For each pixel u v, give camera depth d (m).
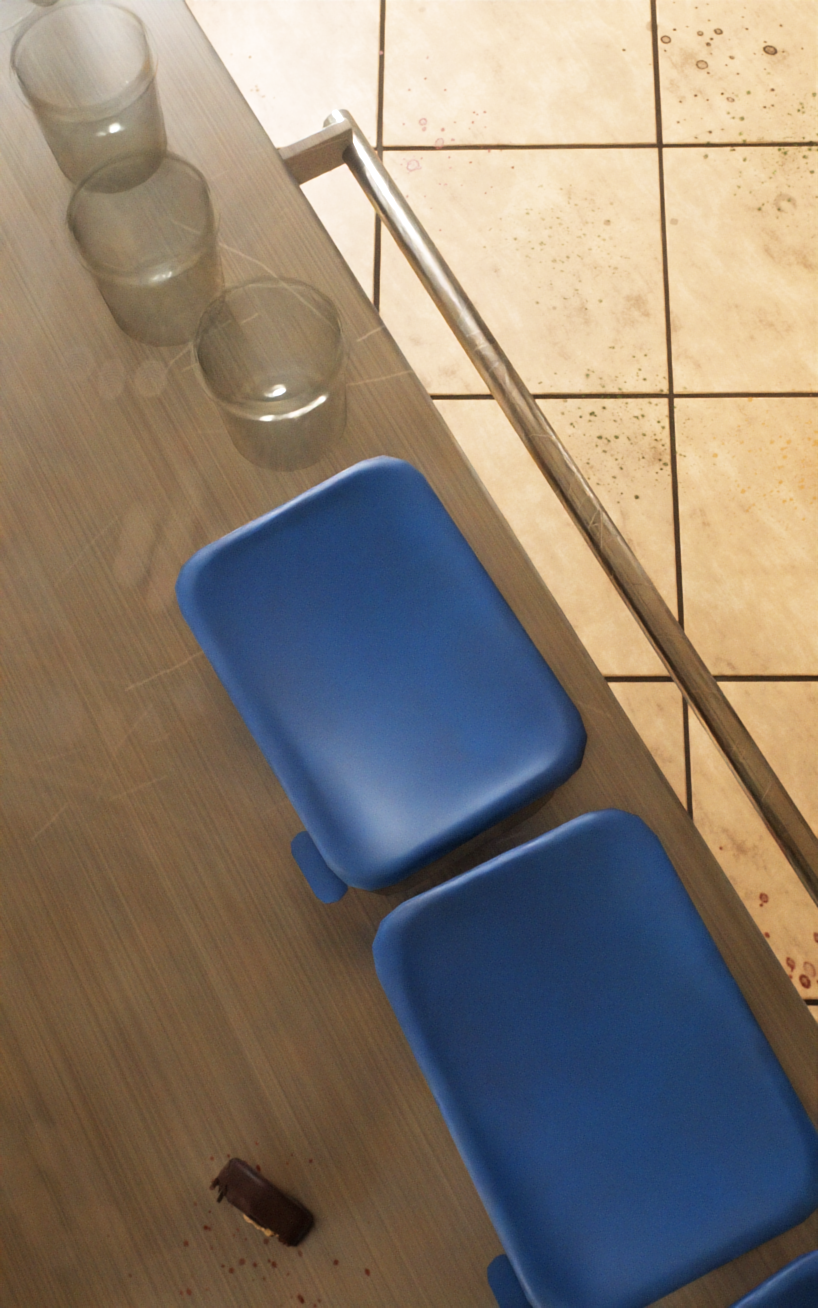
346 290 0.939
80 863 0.827
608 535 0.941
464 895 0.719
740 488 1.878
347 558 0.803
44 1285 0.759
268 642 0.789
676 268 1.979
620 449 1.897
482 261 1.988
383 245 1.999
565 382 1.929
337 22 2.115
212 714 0.853
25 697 0.858
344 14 2.119
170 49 0.999
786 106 2.057
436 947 0.713
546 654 0.861
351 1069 0.790
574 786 0.836
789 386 1.921
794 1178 0.676
